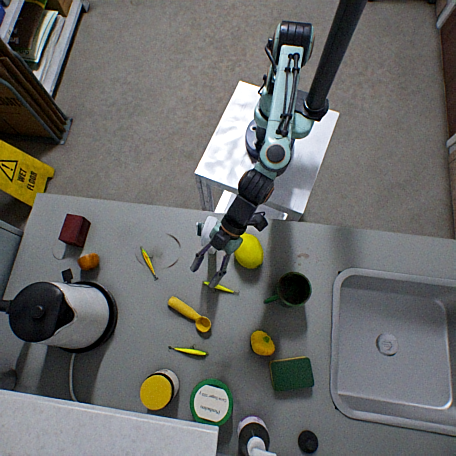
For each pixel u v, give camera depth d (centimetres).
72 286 70.4
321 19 225.6
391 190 185.0
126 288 84.9
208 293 83.5
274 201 104.4
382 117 199.7
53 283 64.6
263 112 91.7
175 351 79.6
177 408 75.8
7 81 159.1
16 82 163.0
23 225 189.7
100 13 237.5
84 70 222.2
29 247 89.6
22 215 191.7
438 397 85.4
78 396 77.6
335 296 81.3
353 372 88.2
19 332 61.1
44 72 208.4
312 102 88.1
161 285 84.7
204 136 201.7
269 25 226.3
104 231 89.9
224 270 59.4
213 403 69.4
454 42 199.2
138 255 87.4
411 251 84.1
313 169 107.1
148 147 201.3
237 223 53.3
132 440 31.9
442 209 180.2
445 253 83.5
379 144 194.2
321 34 221.6
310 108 90.3
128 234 89.3
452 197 181.0
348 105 203.5
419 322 91.2
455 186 179.6
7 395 33.8
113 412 33.1
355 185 187.0
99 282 85.7
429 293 88.8
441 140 193.0
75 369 79.5
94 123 208.7
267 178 50.1
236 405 75.4
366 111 201.5
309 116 91.1
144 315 82.6
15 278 87.2
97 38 230.4
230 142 111.7
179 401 76.2
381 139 195.1
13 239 88.5
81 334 69.8
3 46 151.6
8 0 170.2
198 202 188.6
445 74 204.3
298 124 91.3
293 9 229.6
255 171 50.2
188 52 222.5
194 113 207.1
